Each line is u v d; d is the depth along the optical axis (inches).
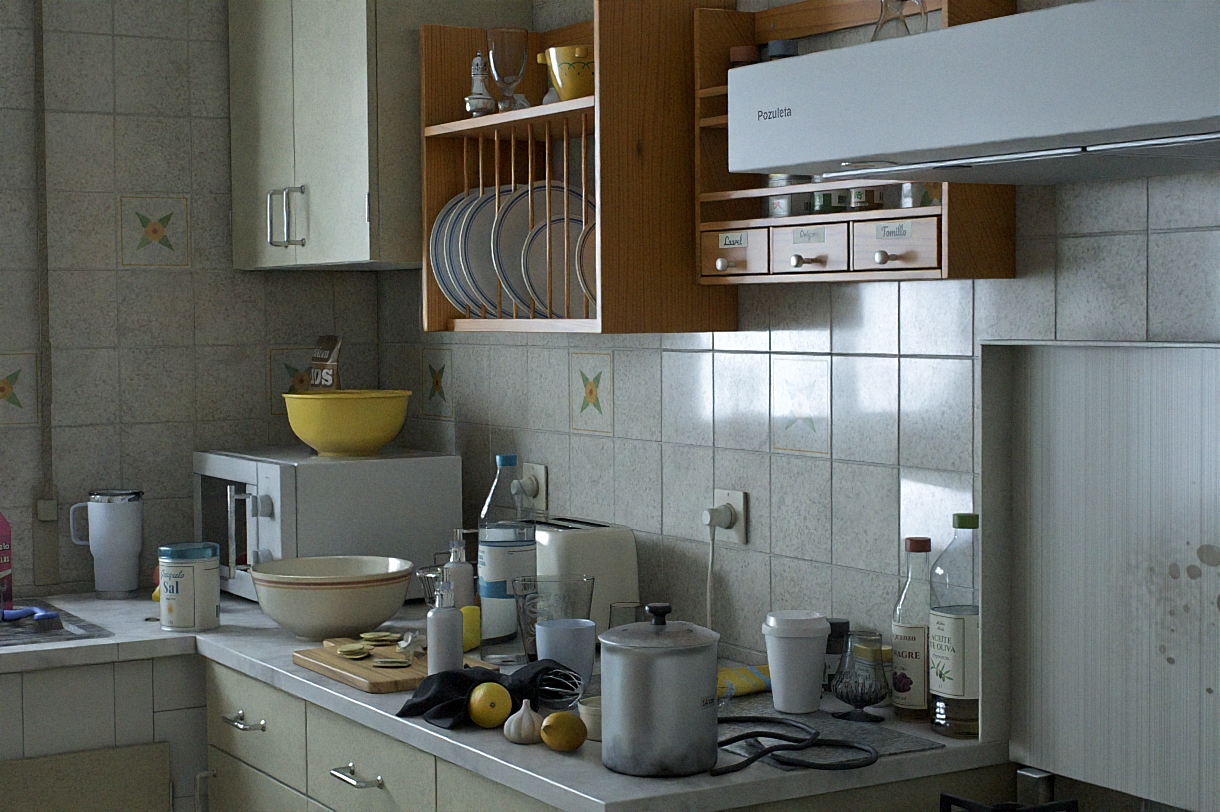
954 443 101.85
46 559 149.27
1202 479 84.95
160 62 152.53
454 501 143.62
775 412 115.28
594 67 121.79
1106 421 89.70
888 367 106.24
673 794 86.93
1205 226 87.10
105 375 151.23
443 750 98.63
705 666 90.12
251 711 123.14
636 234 114.31
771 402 115.59
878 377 107.00
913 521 104.88
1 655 123.89
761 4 115.21
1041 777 93.17
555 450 137.89
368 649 117.36
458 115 133.68
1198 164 80.40
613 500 131.36
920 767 94.06
